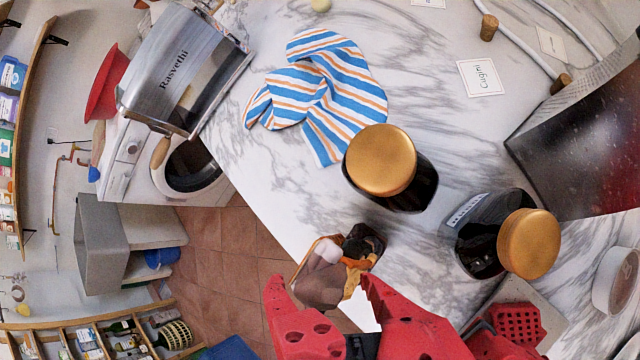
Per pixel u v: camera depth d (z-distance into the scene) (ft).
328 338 0.200
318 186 0.834
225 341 3.885
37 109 1.438
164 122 0.939
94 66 2.089
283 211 0.875
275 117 0.869
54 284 2.582
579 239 0.440
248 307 4.240
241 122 1.006
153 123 0.890
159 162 1.241
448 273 0.638
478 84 0.649
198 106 1.074
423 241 0.683
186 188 3.281
